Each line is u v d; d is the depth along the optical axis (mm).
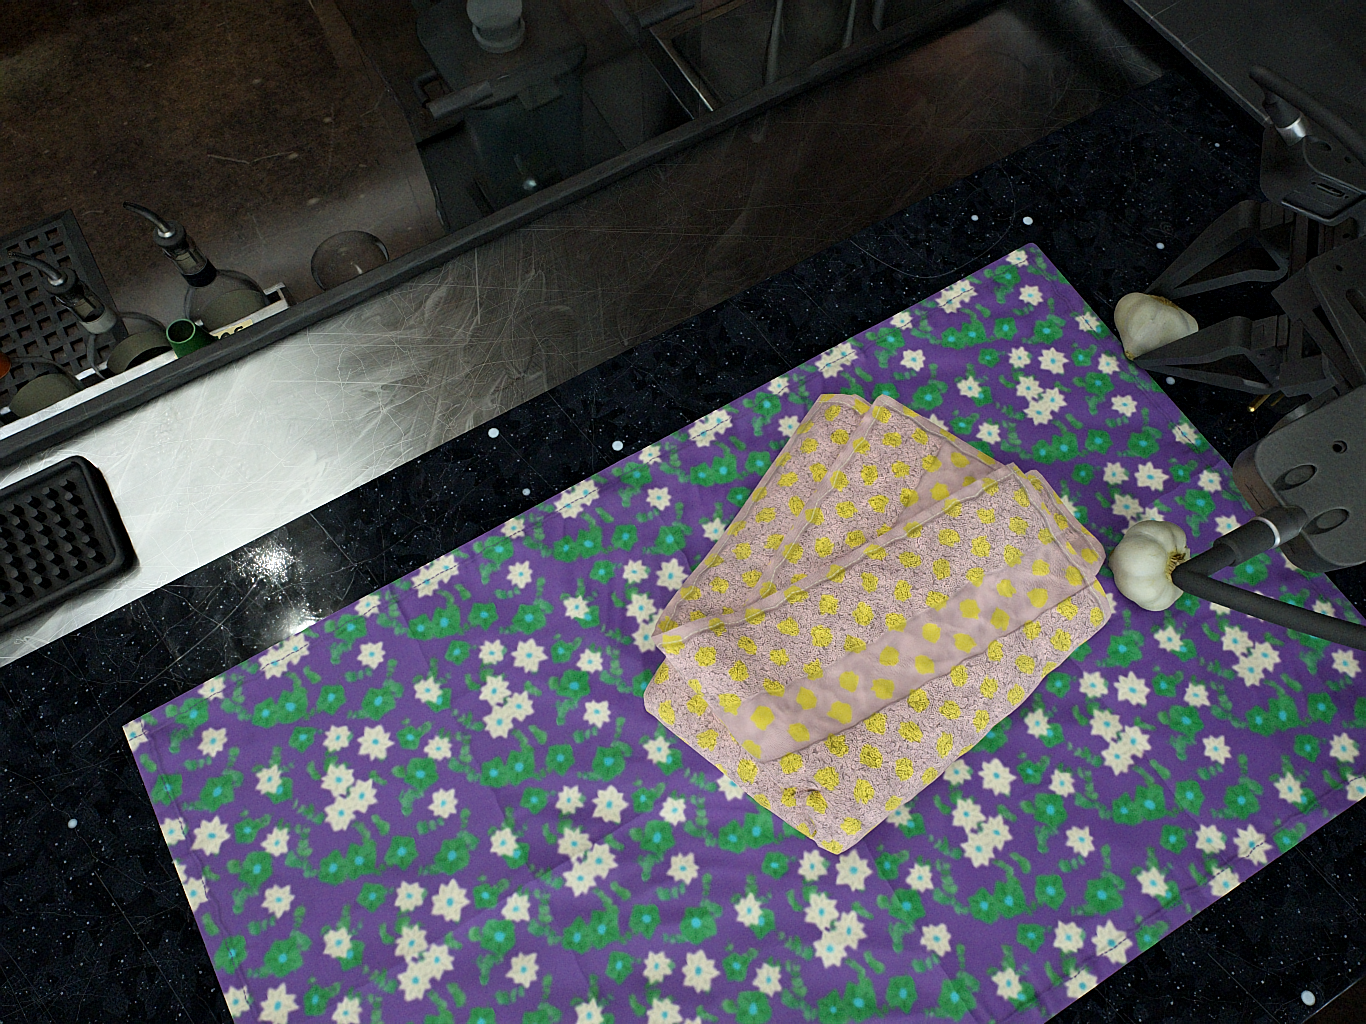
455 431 613
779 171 686
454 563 566
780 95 698
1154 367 595
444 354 633
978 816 515
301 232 1939
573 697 538
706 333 622
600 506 579
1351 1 688
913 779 497
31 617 566
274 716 534
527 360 631
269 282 1897
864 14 938
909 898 501
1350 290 364
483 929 495
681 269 656
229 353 621
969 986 486
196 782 521
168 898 501
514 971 488
